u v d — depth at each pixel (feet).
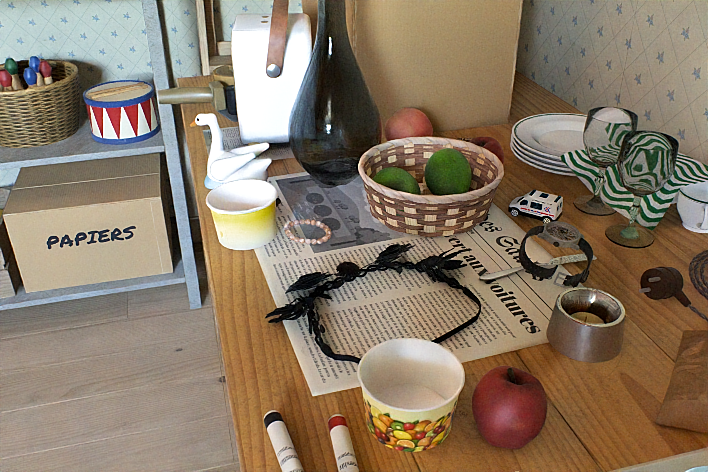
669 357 2.360
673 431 2.070
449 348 2.408
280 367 2.333
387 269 2.841
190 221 7.973
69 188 6.599
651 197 3.152
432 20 3.764
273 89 3.589
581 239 2.642
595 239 3.033
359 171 3.118
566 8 4.515
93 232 6.450
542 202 3.108
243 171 3.381
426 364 2.179
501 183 3.516
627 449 2.013
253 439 2.059
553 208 3.089
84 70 6.904
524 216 3.217
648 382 2.253
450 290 2.708
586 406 2.163
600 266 2.847
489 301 2.643
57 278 6.596
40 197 6.443
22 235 6.297
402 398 2.170
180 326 6.765
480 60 3.957
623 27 3.981
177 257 7.115
